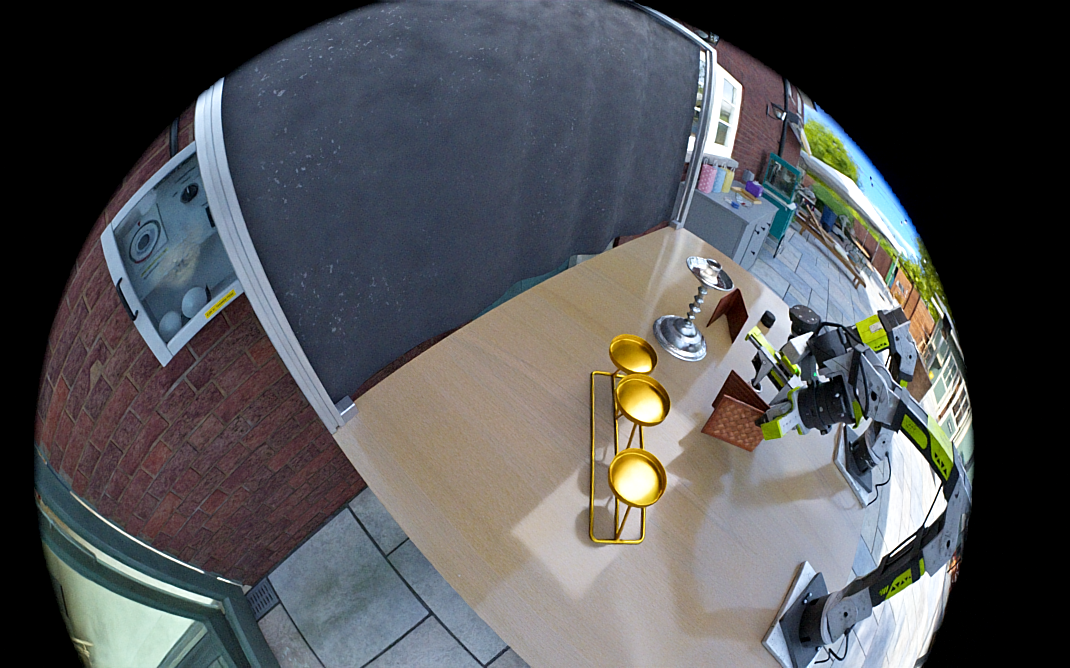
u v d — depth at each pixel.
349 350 0.536
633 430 0.475
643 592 0.465
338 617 1.238
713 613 0.443
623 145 0.522
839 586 0.431
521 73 0.270
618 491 0.422
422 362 0.634
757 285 0.833
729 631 0.427
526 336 0.664
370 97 0.213
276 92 0.110
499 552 0.492
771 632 0.403
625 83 0.344
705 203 1.368
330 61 0.112
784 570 0.464
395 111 0.256
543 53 0.238
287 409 0.897
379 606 1.271
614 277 0.765
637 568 0.480
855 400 0.259
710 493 0.530
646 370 0.503
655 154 0.616
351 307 0.480
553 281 0.745
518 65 0.249
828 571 0.451
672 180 0.784
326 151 0.249
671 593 0.462
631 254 0.823
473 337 0.662
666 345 0.657
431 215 0.442
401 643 1.211
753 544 0.489
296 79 0.110
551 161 0.492
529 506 0.521
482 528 0.506
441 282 0.565
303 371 0.441
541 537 0.501
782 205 2.046
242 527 1.016
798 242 3.368
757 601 0.445
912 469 1.552
